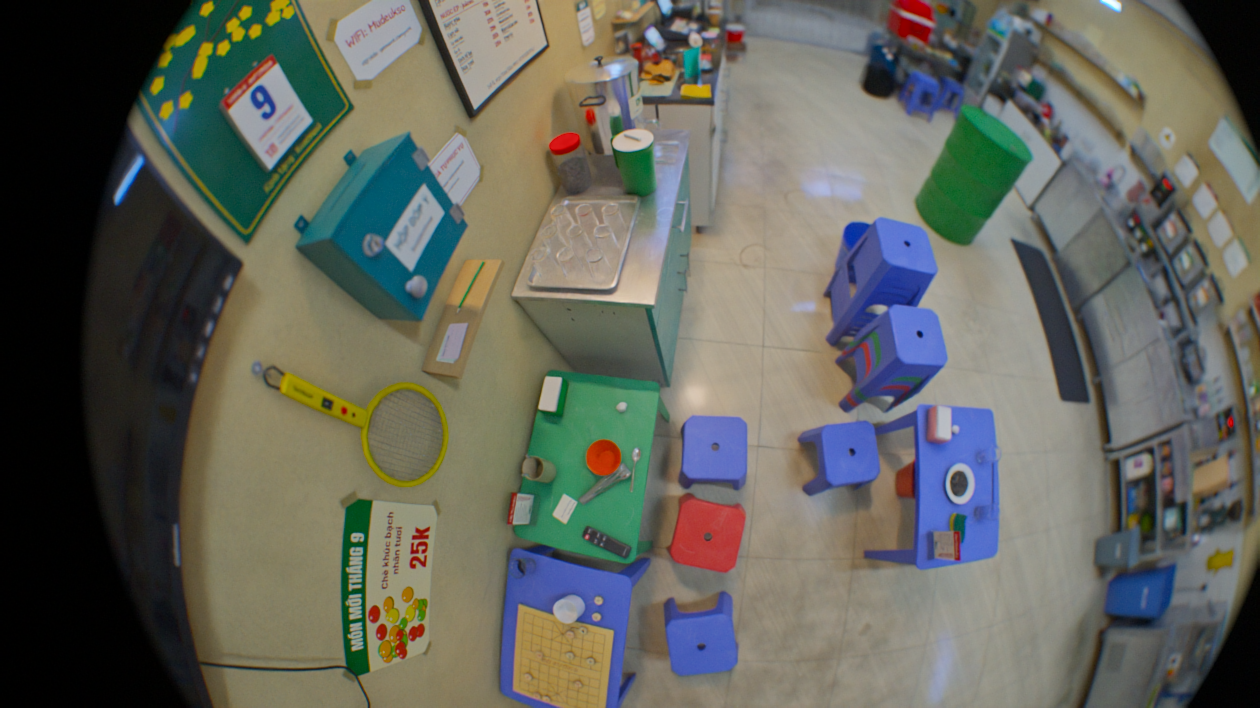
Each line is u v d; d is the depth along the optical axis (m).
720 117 1.860
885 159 2.436
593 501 1.075
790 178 2.296
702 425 1.367
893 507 1.420
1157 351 0.834
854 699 1.035
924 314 1.192
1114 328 1.285
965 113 1.405
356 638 0.339
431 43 0.413
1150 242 0.918
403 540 0.557
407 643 0.479
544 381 1.175
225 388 0.182
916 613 1.189
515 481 1.102
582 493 1.086
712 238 2.070
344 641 0.305
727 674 1.158
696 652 1.016
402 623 0.486
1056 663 0.781
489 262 0.753
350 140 0.339
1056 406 1.523
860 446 1.301
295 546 0.274
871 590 1.271
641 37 1.708
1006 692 0.823
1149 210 0.834
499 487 0.998
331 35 0.186
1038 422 1.499
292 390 0.297
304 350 0.340
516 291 1.001
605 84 0.871
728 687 1.130
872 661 1.116
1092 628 0.781
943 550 0.877
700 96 1.259
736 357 1.757
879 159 2.431
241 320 0.209
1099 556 0.982
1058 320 1.775
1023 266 1.980
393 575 0.502
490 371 0.936
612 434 1.163
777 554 1.380
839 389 1.670
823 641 1.193
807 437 1.468
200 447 0.125
